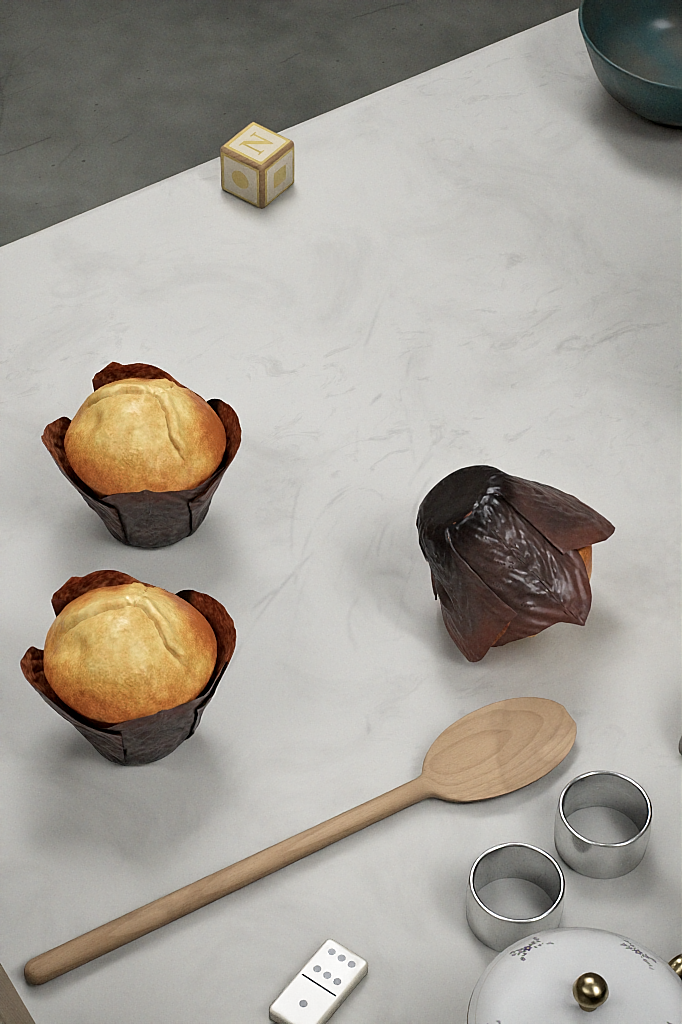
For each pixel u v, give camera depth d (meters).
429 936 1.111
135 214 1.453
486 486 1.178
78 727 1.132
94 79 2.738
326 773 1.173
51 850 1.141
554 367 1.368
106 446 1.209
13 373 1.359
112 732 1.134
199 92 2.724
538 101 1.533
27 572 1.259
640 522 1.288
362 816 1.142
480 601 1.182
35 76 2.740
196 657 1.130
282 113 2.700
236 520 1.286
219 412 1.259
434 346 1.378
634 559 1.270
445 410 1.344
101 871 1.133
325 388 1.354
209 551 1.270
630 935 1.113
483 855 1.109
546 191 1.473
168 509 1.224
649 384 1.360
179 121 2.688
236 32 2.801
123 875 1.132
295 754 1.181
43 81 2.734
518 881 1.132
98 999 1.087
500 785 1.162
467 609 1.190
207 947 1.106
